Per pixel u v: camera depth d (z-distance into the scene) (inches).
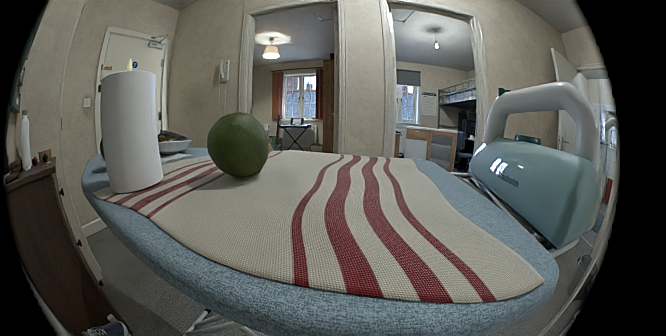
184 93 71.72
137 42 48.92
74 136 29.22
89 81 31.64
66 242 7.45
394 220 4.71
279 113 201.37
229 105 66.68
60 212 7.57
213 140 6.89
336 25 55.96
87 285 8.52
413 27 91.33
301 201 5.98
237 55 61.98
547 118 33.46
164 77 69.48
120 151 4.95
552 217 2.11
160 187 6.44
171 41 67.60
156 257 2.83
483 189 7.22
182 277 2.58
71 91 24.21
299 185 7.53
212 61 65.09
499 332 12.29
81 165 33.20
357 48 51.97
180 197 5.74
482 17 35.83
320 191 6.91
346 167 10.45
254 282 2.69
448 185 7.22
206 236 3.78
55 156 12.67
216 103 68.04
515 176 4.64
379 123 55.20
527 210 3.48
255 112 214.57
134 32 44.77
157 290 27.71
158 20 54.98
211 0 59.65
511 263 2.03
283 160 12.05
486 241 3.04
